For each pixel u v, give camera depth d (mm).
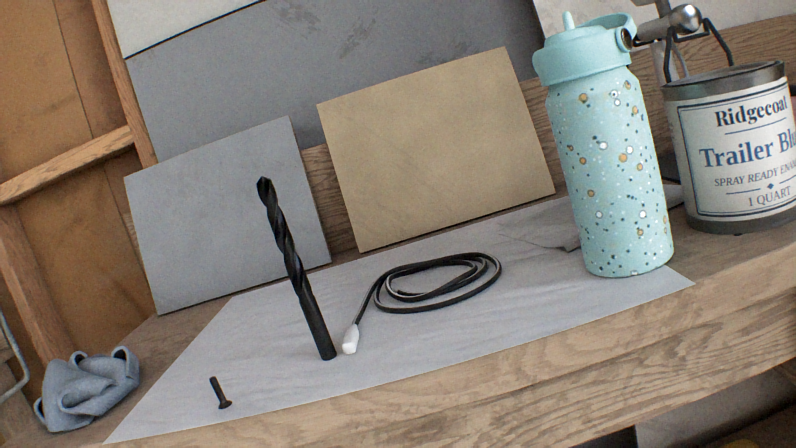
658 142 706
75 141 957
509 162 679
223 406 357
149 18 808
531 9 798
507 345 325
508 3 797
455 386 332
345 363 376
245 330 527
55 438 379
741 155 338
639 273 353
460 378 331
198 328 591
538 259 459
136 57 823
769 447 747
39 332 959
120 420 385
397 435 375
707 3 732
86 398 409
